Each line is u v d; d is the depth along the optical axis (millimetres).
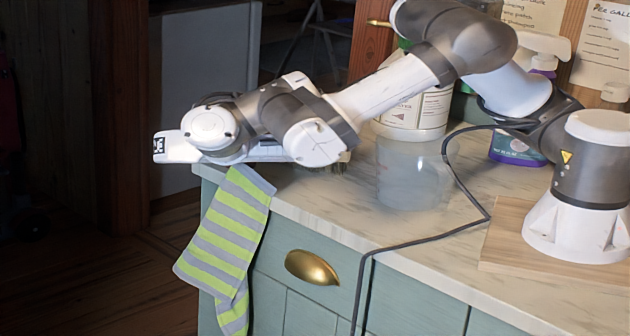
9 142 2532
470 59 901
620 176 987
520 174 1312
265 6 5436
